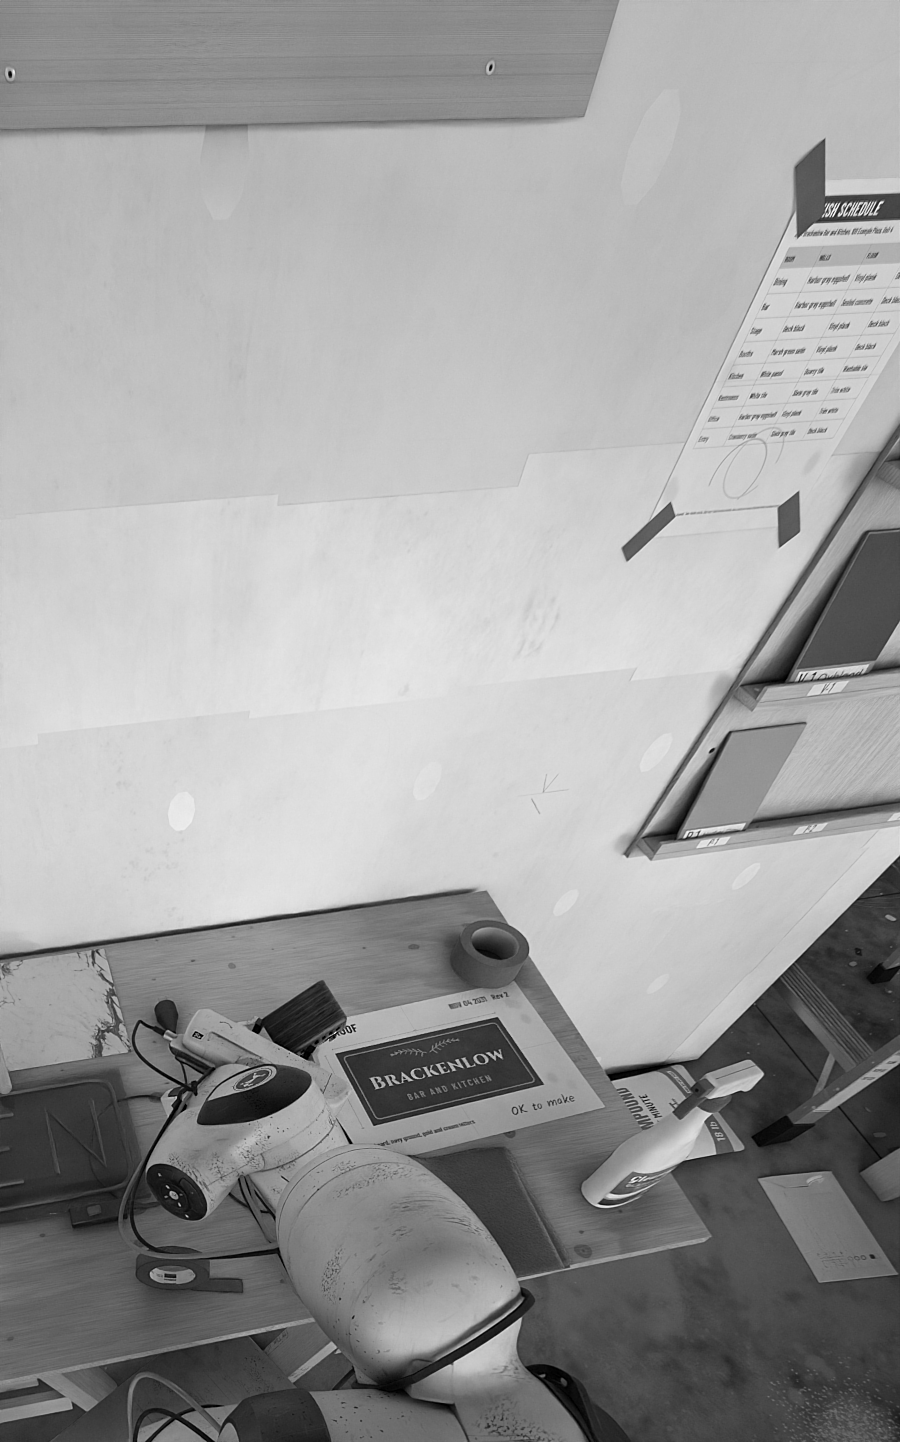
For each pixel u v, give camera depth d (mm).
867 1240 1925
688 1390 1737
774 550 1032
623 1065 2141
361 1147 478
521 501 921
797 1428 1697
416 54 621
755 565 1044
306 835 1266
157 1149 725
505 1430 355
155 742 1080
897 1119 2117
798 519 1004
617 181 717
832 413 910
